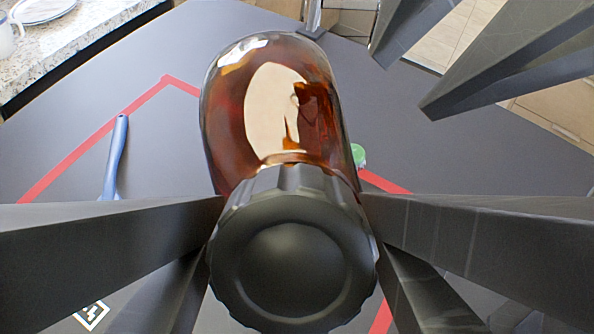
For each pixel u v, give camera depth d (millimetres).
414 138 776
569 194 728
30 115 705
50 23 884
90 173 633
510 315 508
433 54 2685
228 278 69
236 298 70
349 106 817
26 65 764
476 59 82
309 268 67
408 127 796
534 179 744
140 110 744
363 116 801
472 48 83
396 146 755
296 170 77
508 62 78
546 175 756
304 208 66
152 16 1087
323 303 71
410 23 105
